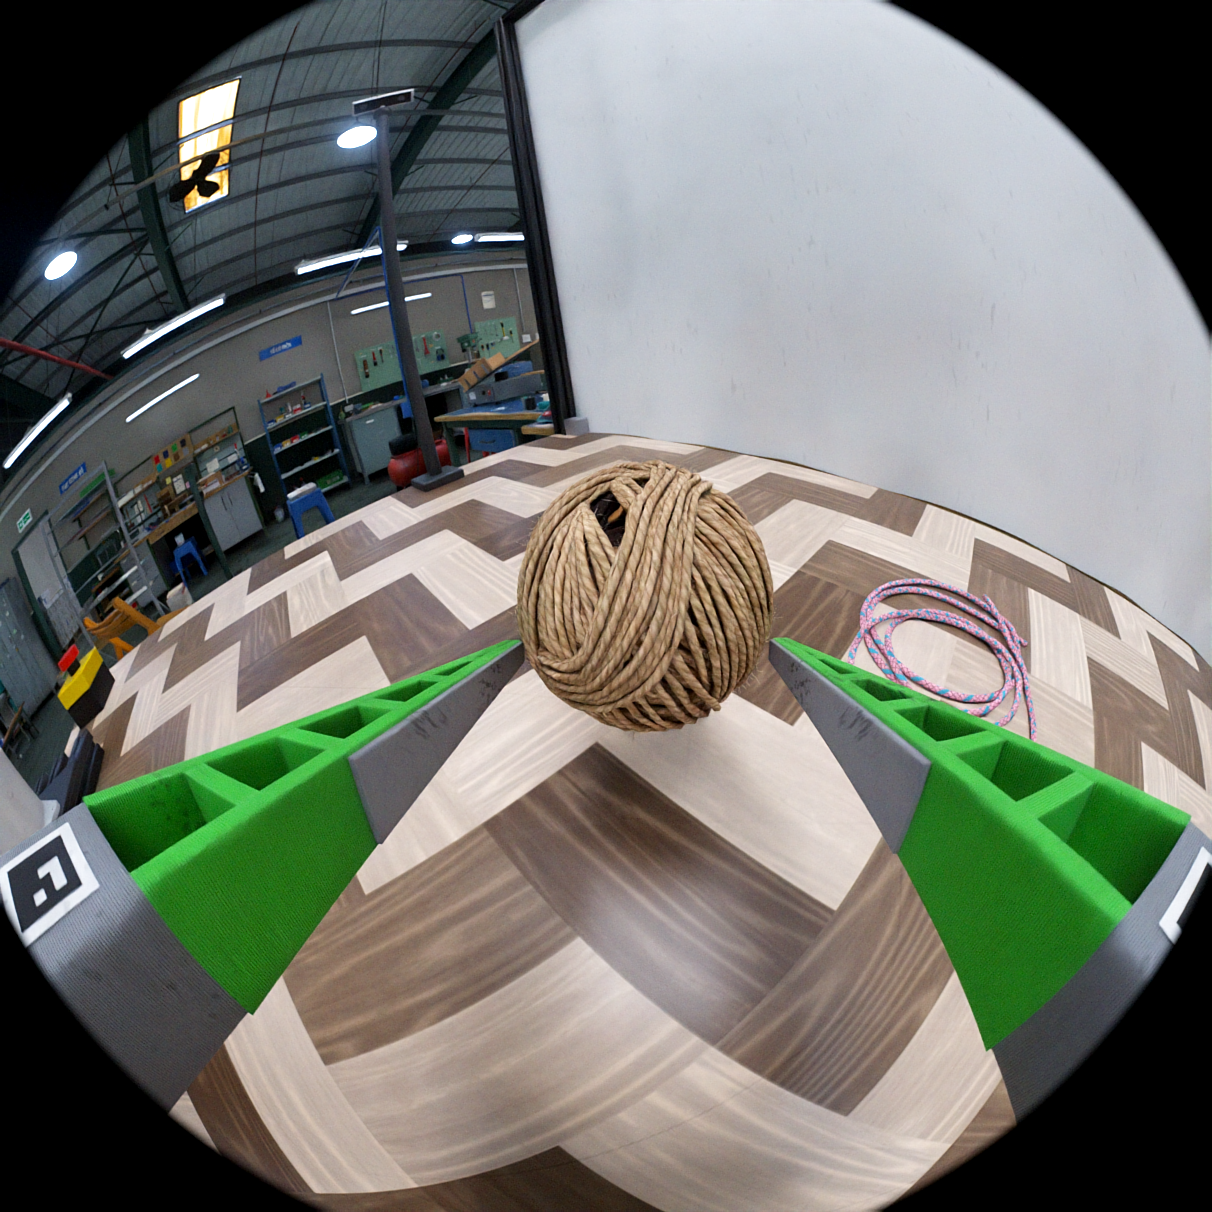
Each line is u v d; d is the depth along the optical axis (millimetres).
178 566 2915
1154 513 89
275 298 3050
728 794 136
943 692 144
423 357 4889
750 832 122
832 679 64
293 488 4153
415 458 3366
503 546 328
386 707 57
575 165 360
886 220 184
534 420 1533
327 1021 62
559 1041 69
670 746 158
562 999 81
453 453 2241
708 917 99
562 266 499
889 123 92
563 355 593
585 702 89
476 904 110
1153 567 101
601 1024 73
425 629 246
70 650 164
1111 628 128
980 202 96
